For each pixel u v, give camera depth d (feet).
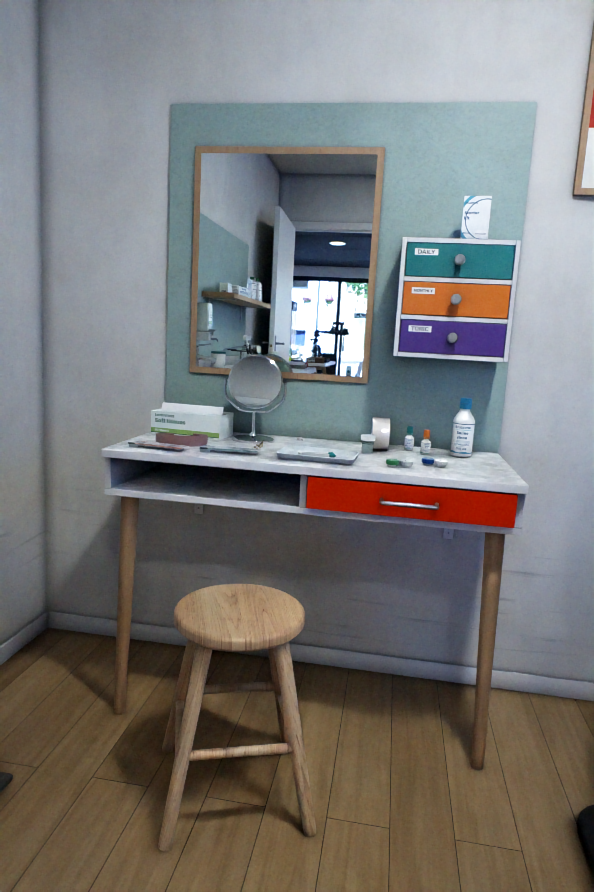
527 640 6.260
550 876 4.099
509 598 6.224
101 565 6.916
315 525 6.437
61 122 6.219
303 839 4.291
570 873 4.131
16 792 4.577
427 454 5.643
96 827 4.296
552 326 5.764
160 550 6.770
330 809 4.581
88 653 6.600
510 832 4.456
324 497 4.858
